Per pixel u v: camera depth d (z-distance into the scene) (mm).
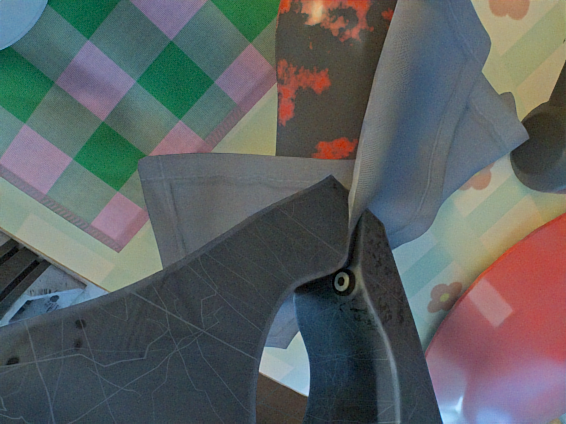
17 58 82
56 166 97
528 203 150
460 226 146
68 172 98
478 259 158
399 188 83
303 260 52
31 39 81
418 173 89
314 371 70
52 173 97
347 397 61
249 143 109
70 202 102
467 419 184
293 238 52
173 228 114
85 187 101
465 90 94
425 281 156
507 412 187
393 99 66
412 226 95
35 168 95
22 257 387
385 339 58
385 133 66
